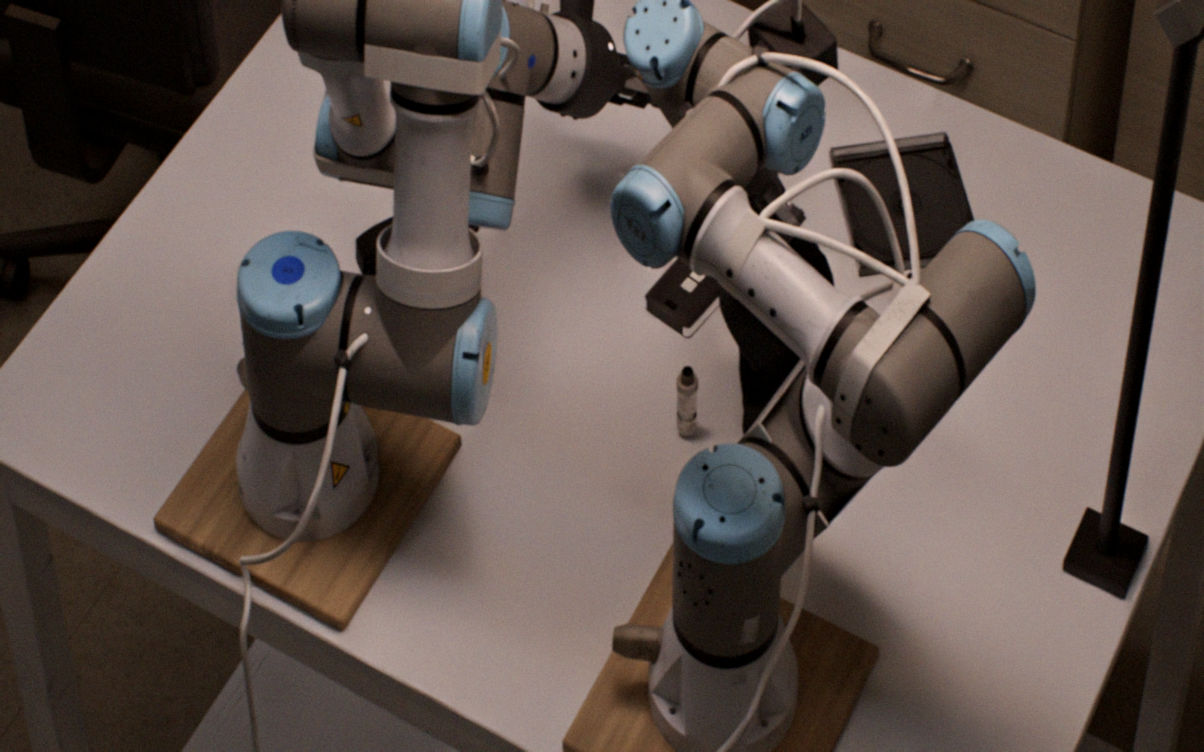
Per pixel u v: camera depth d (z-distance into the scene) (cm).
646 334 248.6
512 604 229.5
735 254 194.8
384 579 231.1
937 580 231.2
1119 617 228.9
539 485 237.5
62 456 239.4
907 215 192.9
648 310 250.0
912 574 231.6
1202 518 274.8
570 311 250.3
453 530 234.4
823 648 225.1
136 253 254.7
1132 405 220.3
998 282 194.7
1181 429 241.7
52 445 240.1
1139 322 214.9
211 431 241.2
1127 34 351.8
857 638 225.8
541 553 232.9
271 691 304.7
